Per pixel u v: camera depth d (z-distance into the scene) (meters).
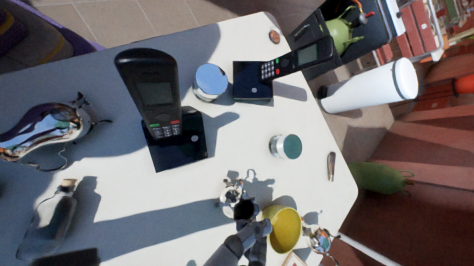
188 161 0.291
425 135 1.950
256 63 0.364
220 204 0.289
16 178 0.211
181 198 0.304
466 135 1.661
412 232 1.146
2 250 0.200
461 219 1.079
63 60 0.246
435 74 3.440
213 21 1.190
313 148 0.499
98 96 0.261
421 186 1.412
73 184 0.221
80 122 0.213
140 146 0.281
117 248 0.252
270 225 0.171
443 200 1.232
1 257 0.199
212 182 0.335
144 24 0.962
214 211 0.331
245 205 0.317
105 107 0.263
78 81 0.251
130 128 0.277
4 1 0.356
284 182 0.428
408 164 1.657
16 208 0.208
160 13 1.013
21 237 0.208
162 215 0.286
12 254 0.203
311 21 0.999
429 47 1.186
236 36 0.404
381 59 1.525
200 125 0.281
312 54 0.280
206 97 0.308
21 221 0.209
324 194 0.500
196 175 0.321
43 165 0.224
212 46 0.369
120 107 0.273
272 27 0.469
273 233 0.371
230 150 0.363
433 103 2.722
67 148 0.237
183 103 0.324
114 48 0.278
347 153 1.845
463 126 1.788
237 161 0.368
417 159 1.690
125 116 0.275
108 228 0.249
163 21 1.017
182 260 0.293
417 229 1.147
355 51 1.163
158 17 1.005
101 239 0.244
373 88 1.245
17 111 0.218
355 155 1.921
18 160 0.184
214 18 1.196
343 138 1.838
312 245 0.354
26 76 0.225
